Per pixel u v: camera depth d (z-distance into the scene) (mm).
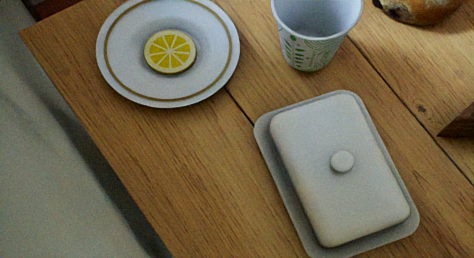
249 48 608
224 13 596
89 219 432
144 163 572
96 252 384
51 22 610
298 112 531
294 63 586
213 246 552
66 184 440
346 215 506
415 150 582
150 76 587
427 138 586
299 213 554
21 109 475
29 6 1338
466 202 569
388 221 507
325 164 518
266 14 619
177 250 550
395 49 611
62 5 1438
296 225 547
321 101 536
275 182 558
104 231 453
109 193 606
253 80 598
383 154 529
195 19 599
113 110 586
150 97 570
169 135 581
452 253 556
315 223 513
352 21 524
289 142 523
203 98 571
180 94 574
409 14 593
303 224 551
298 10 573
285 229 558
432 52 611
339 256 540
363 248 542
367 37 614
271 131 546
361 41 613
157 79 587
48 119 565
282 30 515
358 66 605
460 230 562
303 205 536
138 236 595
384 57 609
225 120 586
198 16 599
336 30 583
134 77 580
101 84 593
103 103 588
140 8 598
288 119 528
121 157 573
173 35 598
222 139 581
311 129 526
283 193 554
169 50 593
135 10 597
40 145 448
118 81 573
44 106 596
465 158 581
